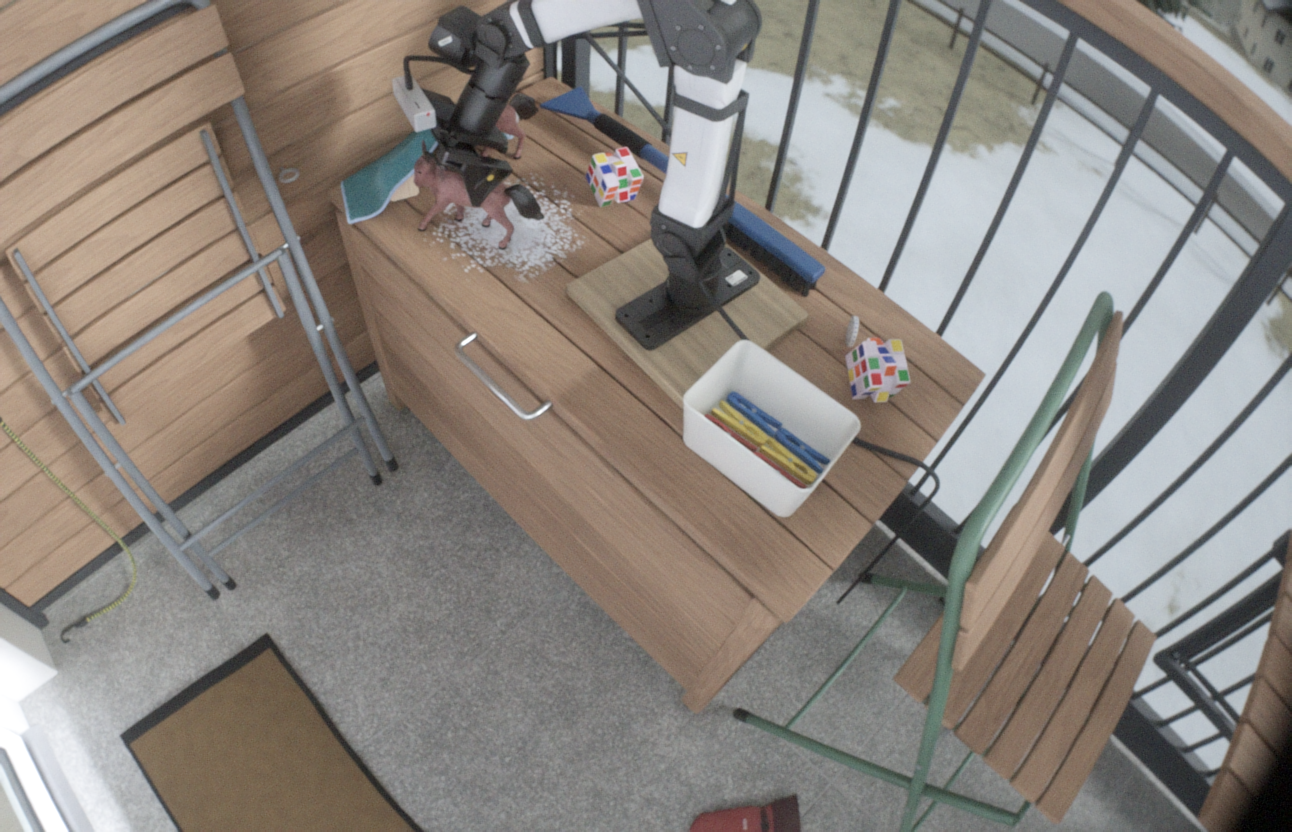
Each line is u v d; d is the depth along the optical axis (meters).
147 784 1.078
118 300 0.910
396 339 1.295
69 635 1.241
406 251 1.054
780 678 1.221
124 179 0.838
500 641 1.280
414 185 1.105
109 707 1.161
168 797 1.060
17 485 1.029
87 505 1.178
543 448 1.031
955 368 0.924
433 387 1.278
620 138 1.132
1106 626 0.762
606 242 1.067
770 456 0.844
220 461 1.381
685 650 1.053
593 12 0.717
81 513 1.176
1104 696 0.704
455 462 1.495
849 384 0.912
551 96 1.278
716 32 0.629
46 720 1.125
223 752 1.127
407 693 1.219
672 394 0.895
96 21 0.725
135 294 0.931
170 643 1.252
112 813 1.032
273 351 1.324
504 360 0.952
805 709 1.090
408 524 1.415
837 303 0.992
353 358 1.485
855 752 1.125
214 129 0.959
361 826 1.063
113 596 1.301
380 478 1.448
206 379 1.233
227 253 0.999
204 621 1.284
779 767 1.122
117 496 1.224
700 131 0.749
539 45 0.777
